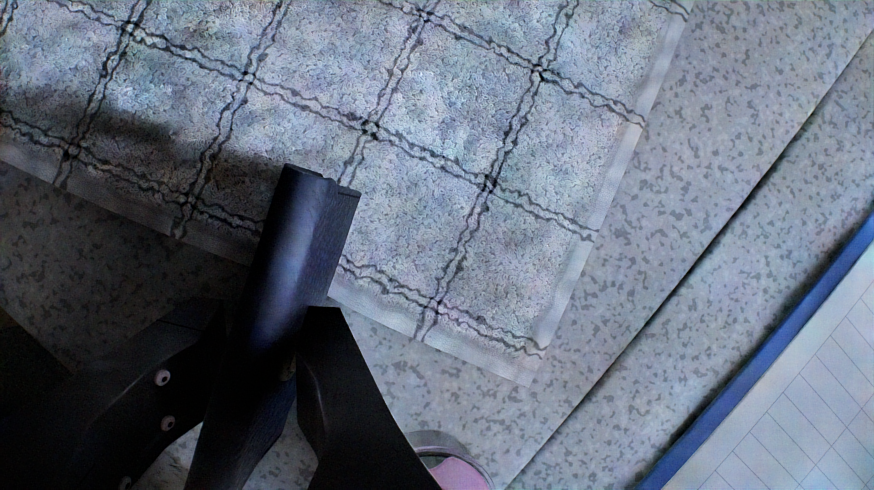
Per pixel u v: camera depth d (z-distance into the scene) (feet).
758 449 0.690
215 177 0.623
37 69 0.601
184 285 0.634
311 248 0.432
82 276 0.622
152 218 0.616
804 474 0.698
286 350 0.455
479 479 0.571
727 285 0.697
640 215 0.685
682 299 0.692
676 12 0.673
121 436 0.355
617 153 0.667
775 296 0.704
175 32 0.616
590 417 0.682
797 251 0.707
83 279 0.622
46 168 0.604
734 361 0.700
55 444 0.302
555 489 0.679
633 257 0.685
